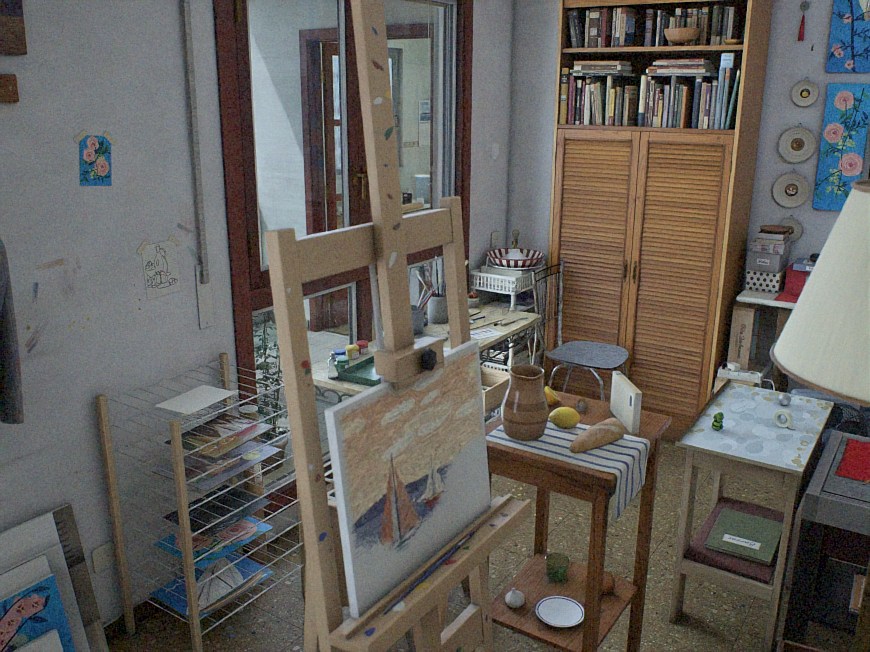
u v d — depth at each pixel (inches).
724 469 94.91
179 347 101.87
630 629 92.76
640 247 152.23
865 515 86.61
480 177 158.75
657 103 145.10
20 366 84.12
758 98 146.21
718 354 151.38
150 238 95.49
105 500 95.94
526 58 160.02
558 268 163.06
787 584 111.41
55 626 86.04
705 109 140.27
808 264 145.13
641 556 89.69
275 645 99.06
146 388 98.51
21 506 86.70
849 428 140.86
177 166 97.10
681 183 145.60
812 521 90.06
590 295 160.98
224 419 103.57
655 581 112.80
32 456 86.91
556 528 126.64
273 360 205.20
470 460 64.57
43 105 81.64
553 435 80.91
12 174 80.10
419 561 59.12
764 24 141.39
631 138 148.38
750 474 93.25
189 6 93.75
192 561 89.48
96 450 93.77
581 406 87.63
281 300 48.39
